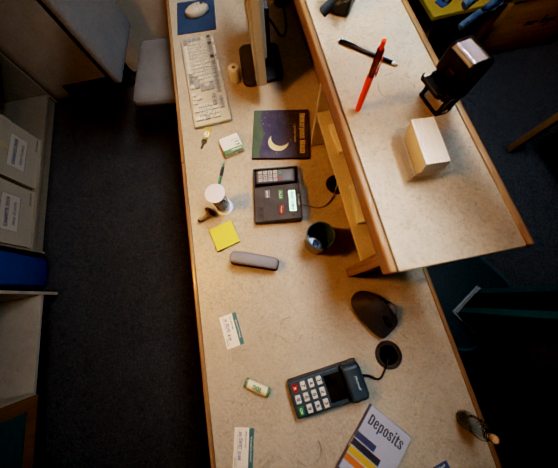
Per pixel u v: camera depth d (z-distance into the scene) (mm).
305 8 605
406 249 424
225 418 653
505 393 1247
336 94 526
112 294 1504
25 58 1656
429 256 418
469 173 457
